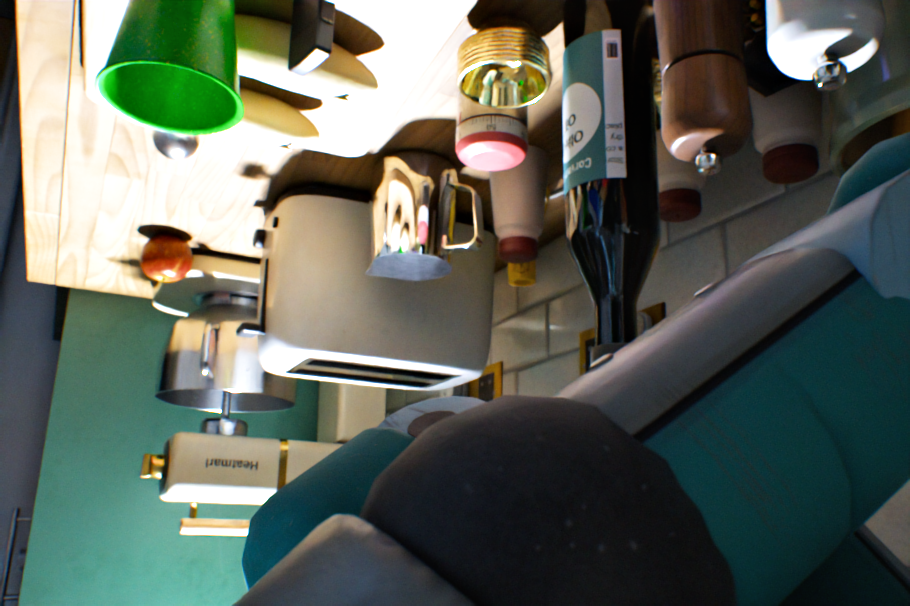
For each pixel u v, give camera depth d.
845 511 0.056
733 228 0.752
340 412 1.213
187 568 1.275
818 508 0.054
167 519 1.280
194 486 1.090
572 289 0.984
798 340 0.058
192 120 0.520
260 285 0.944
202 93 0.522
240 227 1.028
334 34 0.591
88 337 1.293
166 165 0.859
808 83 0.592
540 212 0.789
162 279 1.051
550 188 0.891
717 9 0.439
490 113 0.671
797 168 0.587
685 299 0.796
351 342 0.858
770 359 0.057
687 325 0.061
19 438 1.728
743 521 0.051
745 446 0.053
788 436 0.054
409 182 0.794
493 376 1.116
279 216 0.900
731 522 0.050
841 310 0.060
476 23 0.610
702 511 0.050
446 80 0.687
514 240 0.776
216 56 0.467
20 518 1.517
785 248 0.074
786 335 0.058
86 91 0.677
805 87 0.591
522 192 0.782
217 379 1.104
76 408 1.260
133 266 1.189
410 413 0.107
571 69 0.552
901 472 0.059
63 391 1.258
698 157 0.436
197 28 0.464
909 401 0.058
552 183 0.879
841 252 0.065
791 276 0.062
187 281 1.139
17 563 1.671
